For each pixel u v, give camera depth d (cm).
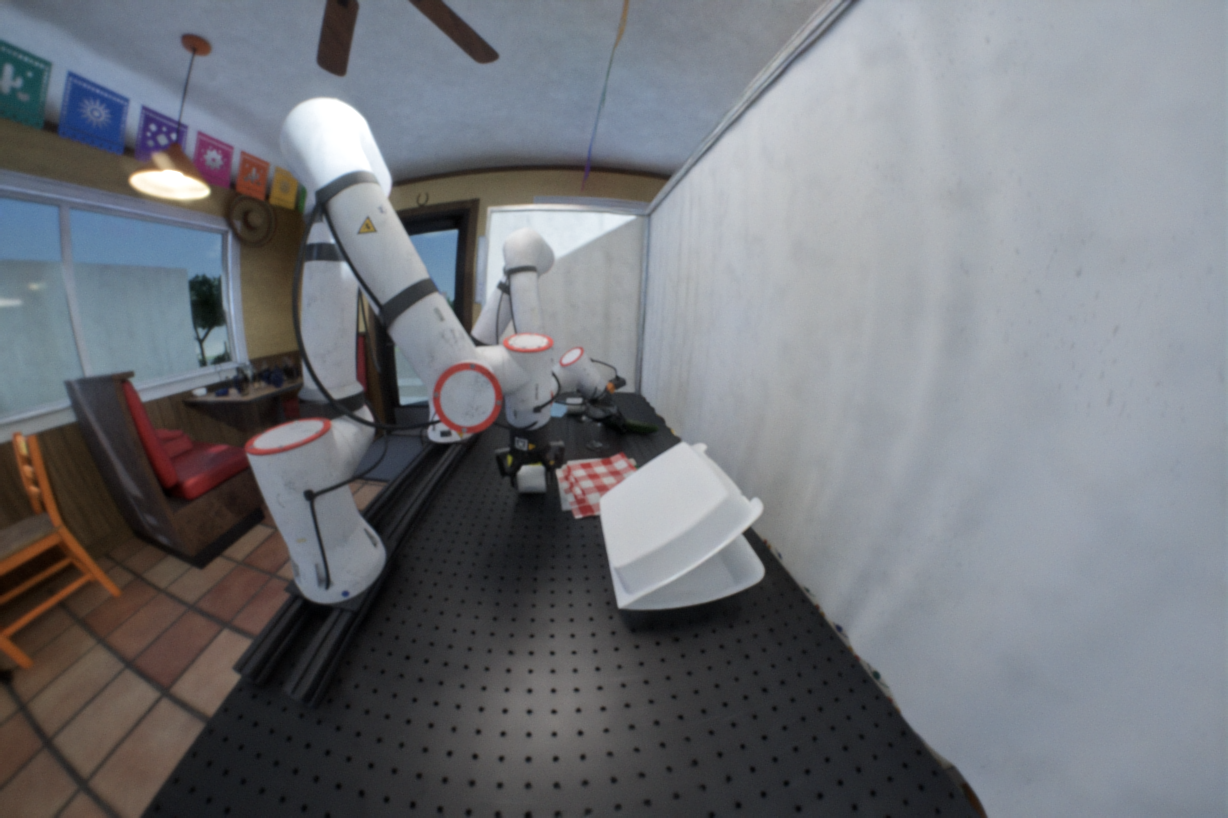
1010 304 10.9
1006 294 11.1
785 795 10.0
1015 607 8.1
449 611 29.3
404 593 29.7
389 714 14.3
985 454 13.6
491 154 170.8
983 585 11.6
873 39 12.6
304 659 13.7
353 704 13.5
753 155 43.9
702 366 79.5
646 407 126.6
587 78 98.5
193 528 47.8
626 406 126.5
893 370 24.5
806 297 37.8
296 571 20.4
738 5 47.1
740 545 41.4
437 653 23.0
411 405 250.4
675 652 27.4
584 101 118.6
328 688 13.7
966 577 13.4
